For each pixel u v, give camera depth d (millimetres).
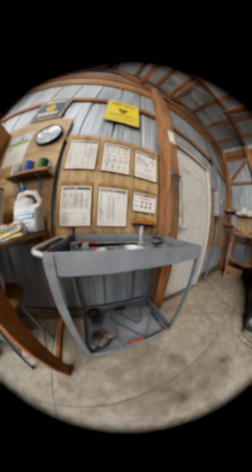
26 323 487
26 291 578
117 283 911
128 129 551
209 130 841
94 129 459
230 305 787
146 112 472
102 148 517
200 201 1041
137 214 761
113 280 887
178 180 689
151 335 578
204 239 1271
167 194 705
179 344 534
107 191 625
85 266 254
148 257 324
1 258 423
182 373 265
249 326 323
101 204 634
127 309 885
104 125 470
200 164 900
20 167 278
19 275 532
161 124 505
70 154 444
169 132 524
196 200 1013
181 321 789
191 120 661
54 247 282
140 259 314
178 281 1224
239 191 1242
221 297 1004
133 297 1053
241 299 793
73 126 377
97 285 839
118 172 611
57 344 355
